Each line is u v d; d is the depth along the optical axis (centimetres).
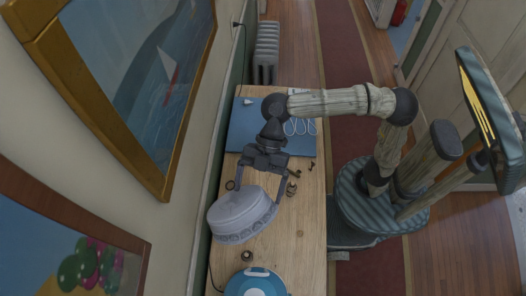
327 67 257.8
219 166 107.6
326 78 249.4
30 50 16.5
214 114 93.4
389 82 248.9
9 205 14.7
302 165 105.7
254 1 194.3
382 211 95.7
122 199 35.8
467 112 139.9
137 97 35.9
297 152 106.9
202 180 82.0
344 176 104.0
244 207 59.5
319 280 82.7
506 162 28.3
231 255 87.7
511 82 98.2
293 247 89.0
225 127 115.9
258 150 61.8
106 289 27.7
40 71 18.9
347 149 207.9
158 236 49.0
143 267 38.2
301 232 91.6
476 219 172.4
